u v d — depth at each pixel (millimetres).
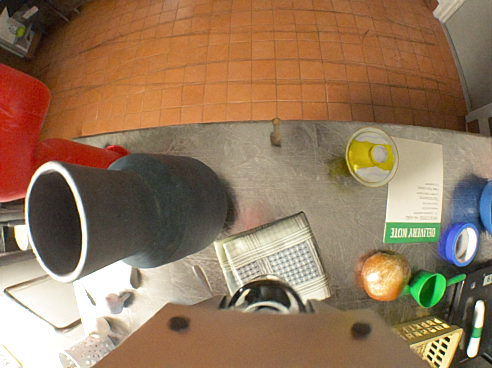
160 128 428
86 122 1494
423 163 358
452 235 328
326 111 1274
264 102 1322
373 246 365
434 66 1185
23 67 1772
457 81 1152
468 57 1024
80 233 171
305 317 60
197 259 403
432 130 360
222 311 64
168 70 1420
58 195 148
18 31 1257
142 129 434
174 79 1408
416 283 324
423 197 355
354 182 377
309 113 1286
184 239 218
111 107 1468
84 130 1492
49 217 139
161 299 408
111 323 421
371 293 325
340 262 371
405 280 305
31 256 905
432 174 354
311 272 355
